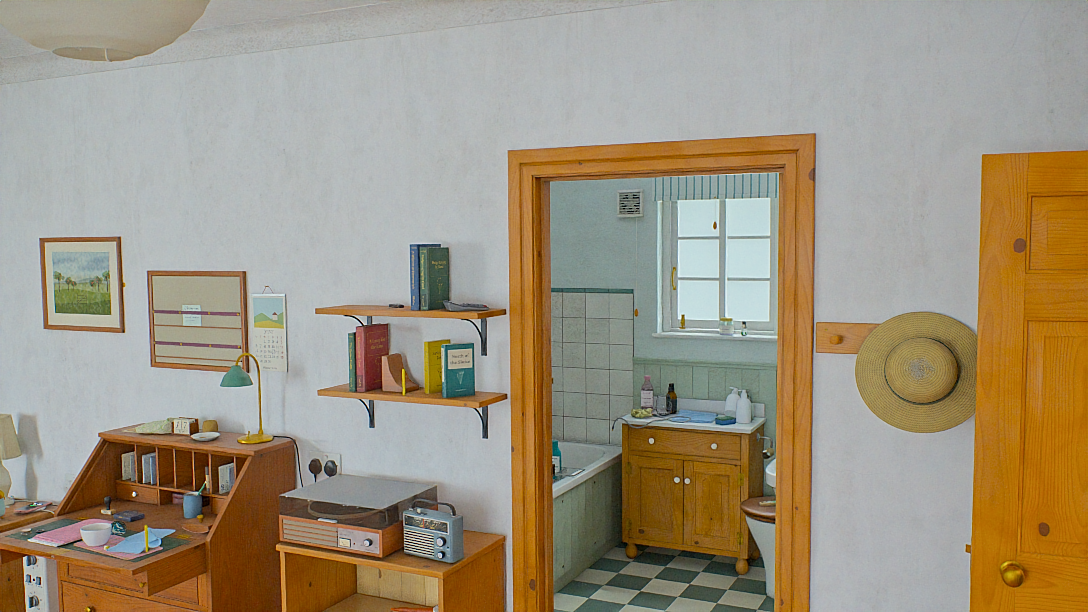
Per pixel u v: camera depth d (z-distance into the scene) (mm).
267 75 3642
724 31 2867
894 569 2765
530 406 3237
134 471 3871
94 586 3579
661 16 2948
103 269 4105
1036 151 2527
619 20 3009
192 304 3881
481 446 3346
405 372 3396
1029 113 2528
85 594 3608
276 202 3668
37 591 3866
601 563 5316
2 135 4341
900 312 2707
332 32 3485
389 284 3466
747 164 2855
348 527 3094
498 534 3342
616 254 5663
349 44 3466
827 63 2744
